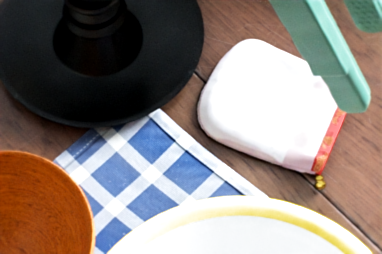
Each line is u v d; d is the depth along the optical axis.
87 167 0.679
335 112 0.693
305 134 0.684
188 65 0.709
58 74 0.714
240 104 0.694
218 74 0.707
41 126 0.696
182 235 0.612
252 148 0.682
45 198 0.641
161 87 0.704
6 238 0.645
